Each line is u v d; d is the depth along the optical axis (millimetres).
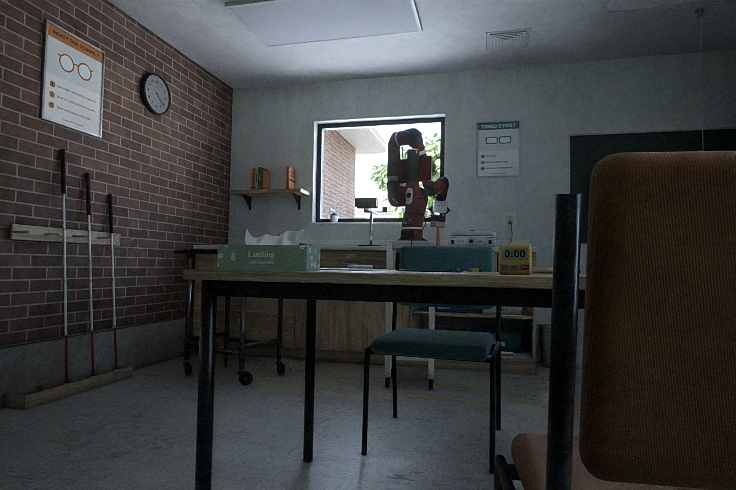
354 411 2459
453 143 4100
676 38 3476
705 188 386
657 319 402
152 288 3529
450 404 2613
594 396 424
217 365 3506
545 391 2921
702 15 3157
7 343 2462
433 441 2057
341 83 4367
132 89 3319
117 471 1712
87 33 2943
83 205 2921
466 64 3983
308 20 3256
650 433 413
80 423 2209
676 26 3305
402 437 2098
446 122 4123
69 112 2810
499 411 2203
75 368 2841
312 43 3651
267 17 3225
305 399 1826
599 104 3840
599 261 412
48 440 1995
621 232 400
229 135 4572
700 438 408
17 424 2182
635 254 399
